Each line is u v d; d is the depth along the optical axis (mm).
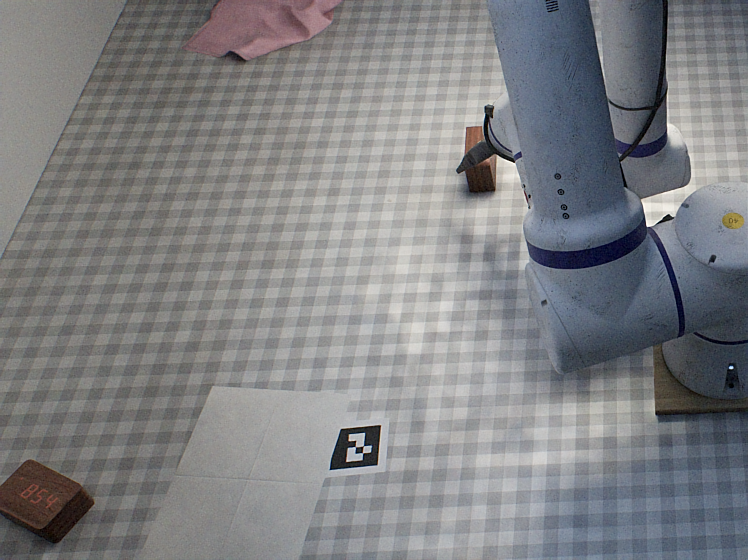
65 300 1688
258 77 2046
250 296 1700
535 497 1479
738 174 1898
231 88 2024
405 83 2042
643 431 1551
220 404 1568
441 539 1437
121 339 1641
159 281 1717
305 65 2071
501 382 1602
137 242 1770
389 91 2026
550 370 1618
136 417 1552
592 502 1476
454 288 1718
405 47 2112
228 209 1821
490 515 1461
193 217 1808
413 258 1757
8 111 1776
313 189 1855
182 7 2183
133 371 1603
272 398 1576
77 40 1998
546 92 1235
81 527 1439
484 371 1614
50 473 1442
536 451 1527
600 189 1308
